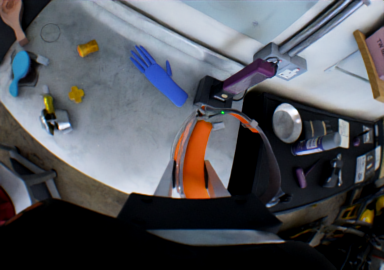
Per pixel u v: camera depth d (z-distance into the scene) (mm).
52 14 409
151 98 415
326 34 425
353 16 372
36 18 371
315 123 541
